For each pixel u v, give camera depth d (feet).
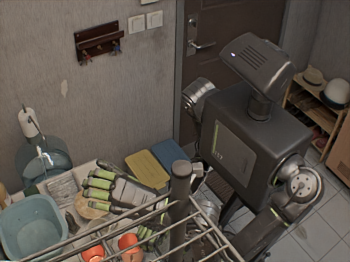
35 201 3.652
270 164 2.575
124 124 6.164
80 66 4.859
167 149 6.615
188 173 0.969
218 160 3.226
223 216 4.946
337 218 6.917
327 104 7.291
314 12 7.189
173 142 6.756
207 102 2.993
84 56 4.671
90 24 4.493
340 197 7.350
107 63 5.107
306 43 7.822
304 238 6.596
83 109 5.411
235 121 2.777
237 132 2.788
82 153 6.019
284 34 7.034
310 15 7.176
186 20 5.408
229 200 4.856
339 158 7.332
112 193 1.990
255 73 2.277
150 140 6.859
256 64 2.293
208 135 3.207
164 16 5.110
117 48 4.895
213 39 6.032
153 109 6.340
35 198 3.631
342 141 7.072
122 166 6.884
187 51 5.872
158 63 5.687
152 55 5.503
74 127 5.537
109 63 5.128
